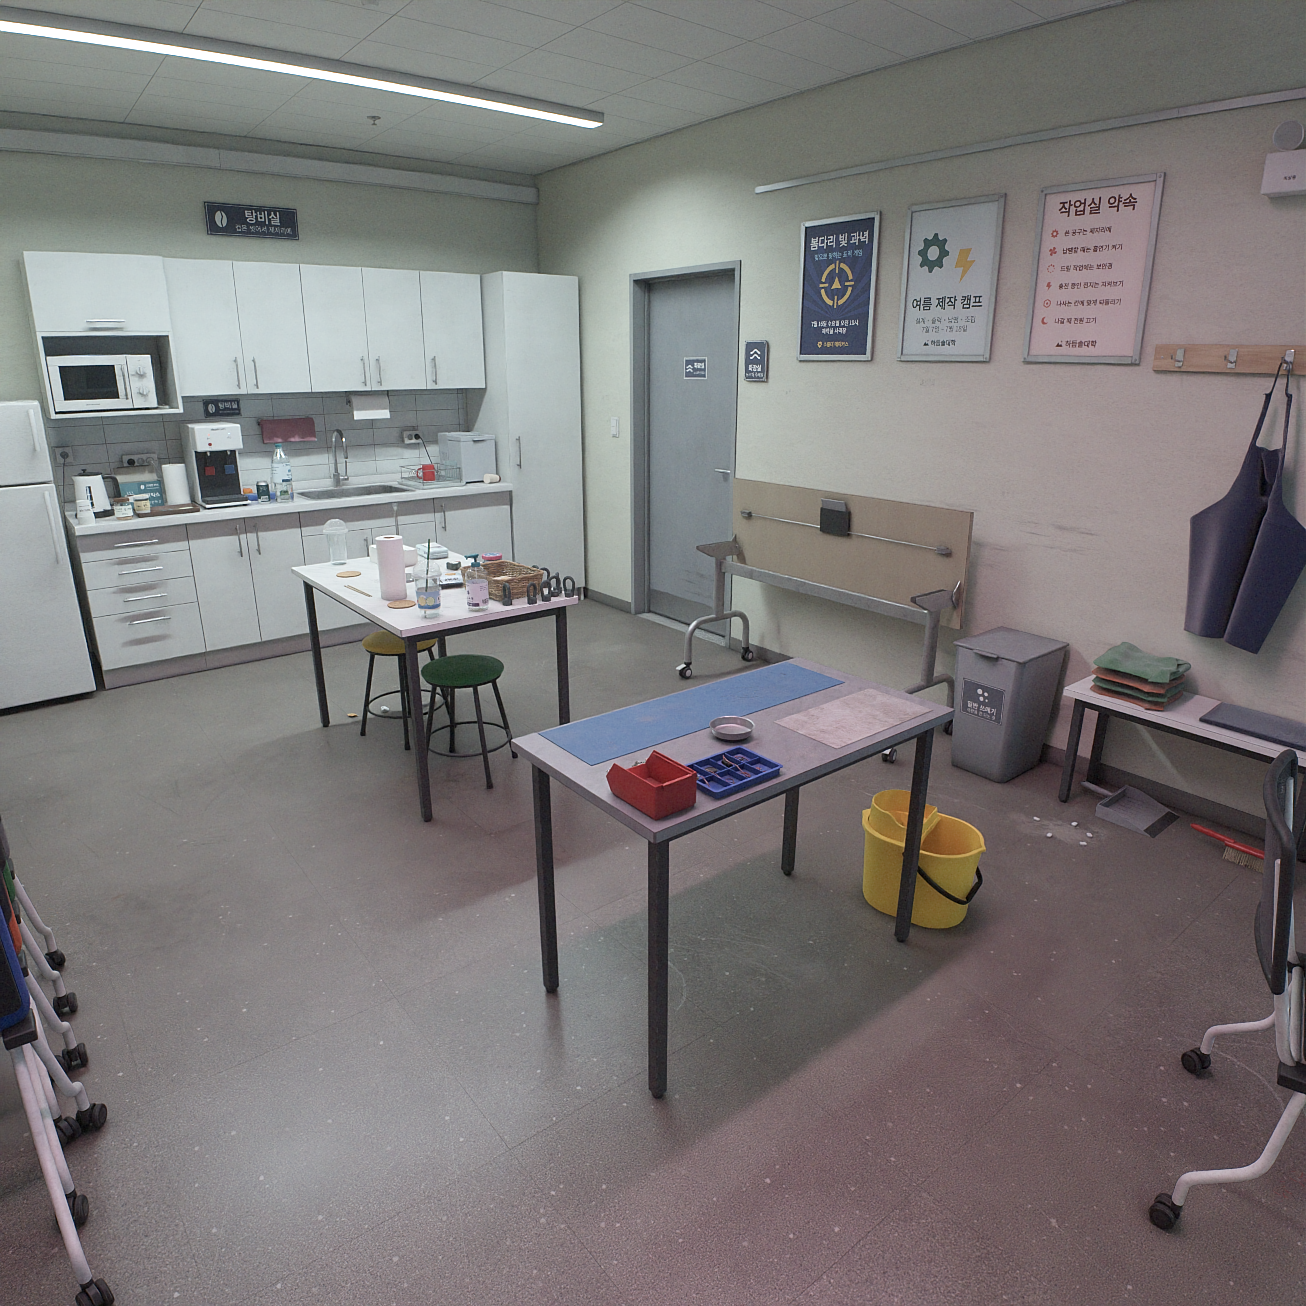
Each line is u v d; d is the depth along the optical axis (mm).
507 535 5545
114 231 4269
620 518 5631
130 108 3929
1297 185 2461
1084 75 2926
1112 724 3344
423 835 3009
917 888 2487
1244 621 2779
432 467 5235
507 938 2466
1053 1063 2004
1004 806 3222
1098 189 2971
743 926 2526
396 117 4245
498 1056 2033
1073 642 3406
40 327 3871
